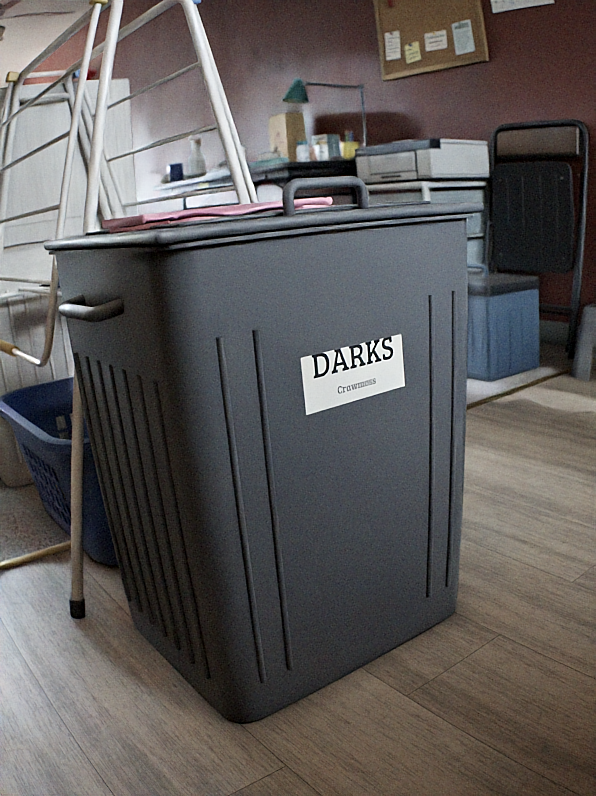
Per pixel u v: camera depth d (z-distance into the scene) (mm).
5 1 4245
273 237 663
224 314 650
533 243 2401
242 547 717
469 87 2548
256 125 3751
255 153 3824
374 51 2897
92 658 934
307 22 3189
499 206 2489
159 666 911
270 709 795
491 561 1102
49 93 1406
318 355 724
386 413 799
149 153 4870
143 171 5010
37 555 1246
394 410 805
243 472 700
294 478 740
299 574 773
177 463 690
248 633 749
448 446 876
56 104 1420
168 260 616
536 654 851
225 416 673
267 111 3640
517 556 1106
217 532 702
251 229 639
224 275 641
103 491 921
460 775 665
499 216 2499
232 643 746
